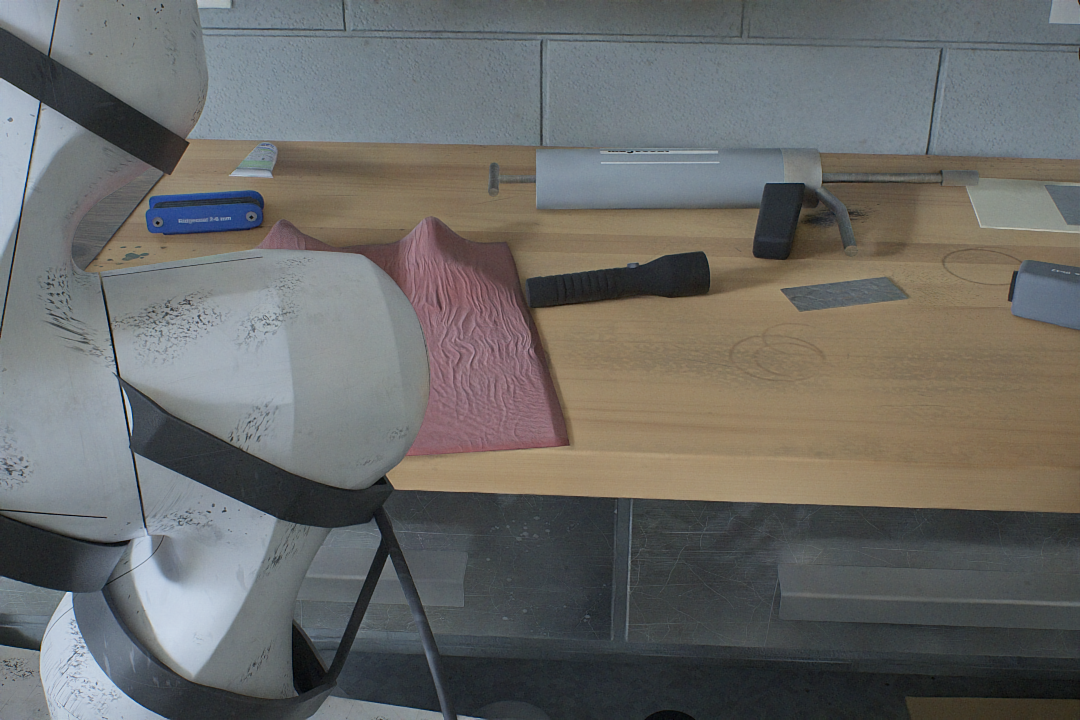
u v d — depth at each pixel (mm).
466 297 1132
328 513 568
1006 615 961
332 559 998
